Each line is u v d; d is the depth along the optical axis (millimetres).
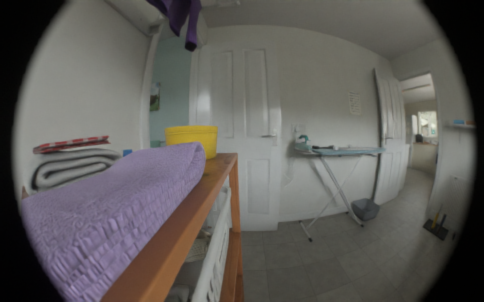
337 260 749
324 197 1442
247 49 1130
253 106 1194
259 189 1275
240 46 1127
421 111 1926
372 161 1370
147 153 159
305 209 1465
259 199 1286
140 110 466
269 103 1177
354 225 1124
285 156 1404
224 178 210
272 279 715
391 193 1305
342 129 1346
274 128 1199
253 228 1325
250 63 1147
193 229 81
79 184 61
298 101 1335
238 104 1197
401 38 543
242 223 1326
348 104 1308
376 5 369
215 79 1187
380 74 1111
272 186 1259
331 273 642
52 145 54
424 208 693
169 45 1291
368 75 1237
